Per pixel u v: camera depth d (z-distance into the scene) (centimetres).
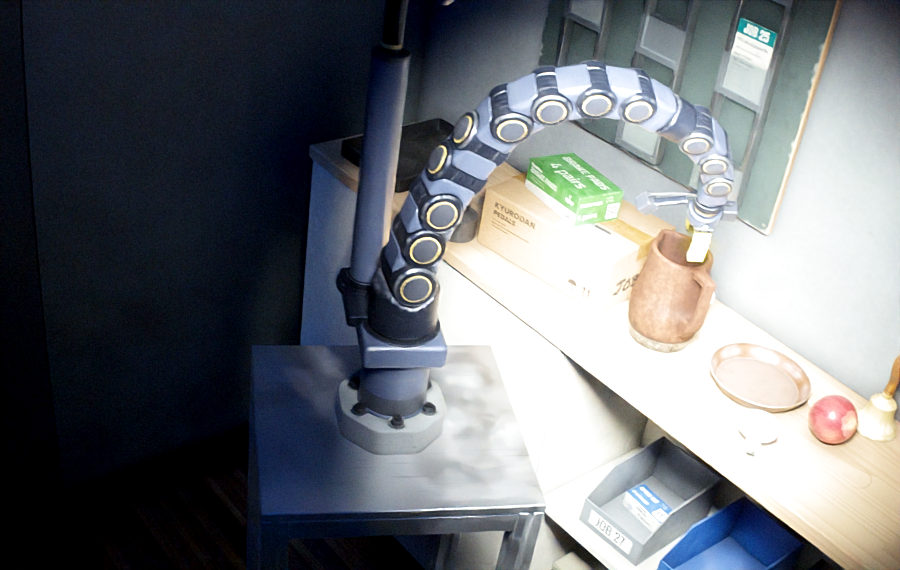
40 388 225.7
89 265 218.3
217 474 267.9
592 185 190.5
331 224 232.7
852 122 165.7
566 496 207.5
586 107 130.4
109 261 221.1
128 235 220.9
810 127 172.3
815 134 171.9
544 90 130.0
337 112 240.5
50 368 224.8
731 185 145.0
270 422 159.3
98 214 213.4
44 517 244.9
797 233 180.1
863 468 160.8
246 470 270.7
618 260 183.1
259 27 215.4
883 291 169.2
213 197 230.4
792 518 151.1
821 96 169.0
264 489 147.3
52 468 239.1
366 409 157.4
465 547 224.4
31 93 190.2
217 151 224.8
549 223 189.5
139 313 233.3
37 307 214.9
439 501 149.9
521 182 201.2
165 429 256.3
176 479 264.3
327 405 164.4
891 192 163.4
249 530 193.3
